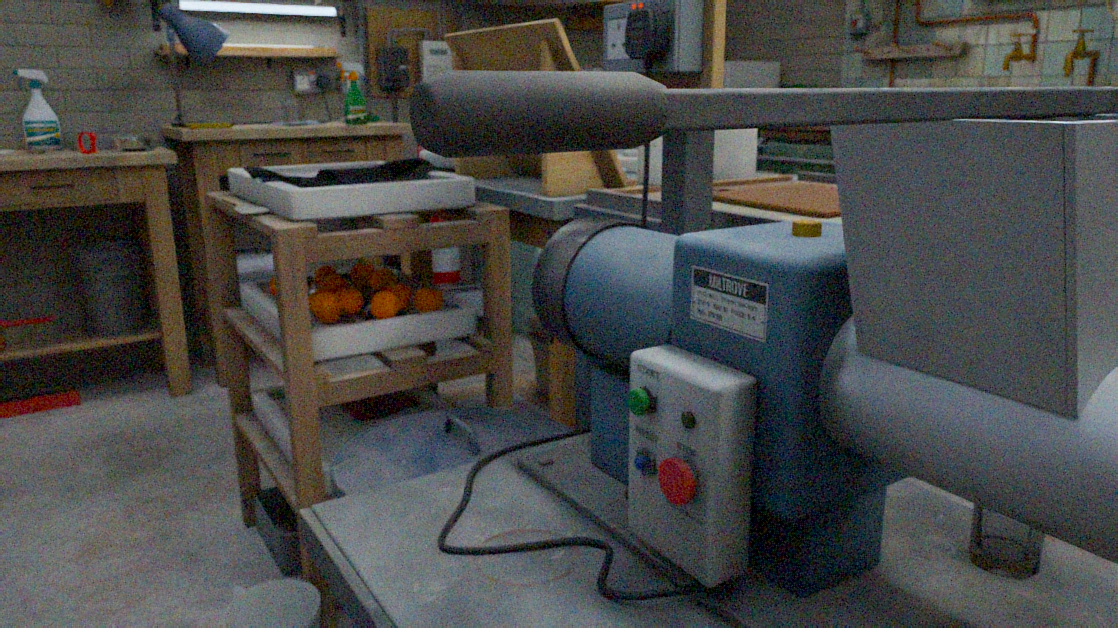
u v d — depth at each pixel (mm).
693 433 644
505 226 1608
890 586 702
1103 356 475
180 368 2936
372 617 688
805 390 614
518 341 3580
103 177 2692
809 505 645
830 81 3907
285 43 3338
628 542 780
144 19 3060
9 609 1738
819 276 596
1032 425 493
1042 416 490
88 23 2970
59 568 1887
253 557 1926
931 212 498
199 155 2834
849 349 606
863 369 591
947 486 561
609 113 332
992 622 654
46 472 2367
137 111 3109
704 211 1110
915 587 700
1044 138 424
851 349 604
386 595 714
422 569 752
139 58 3077
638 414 678
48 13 2902
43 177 2604
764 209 1276
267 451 1773
